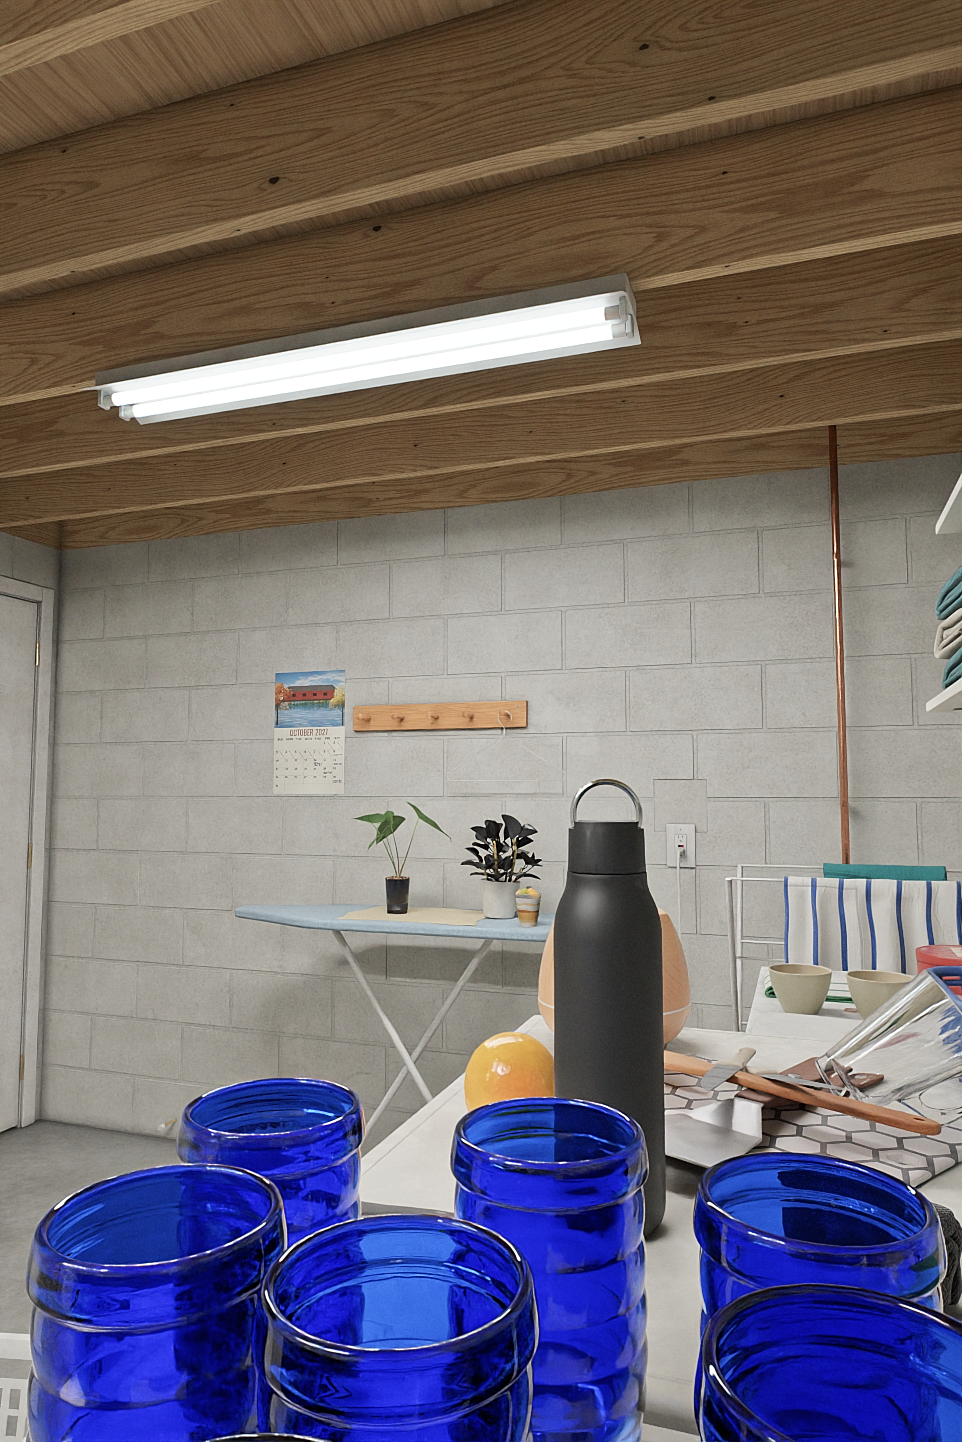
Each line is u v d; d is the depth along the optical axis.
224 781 3.308
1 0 1.180
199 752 3.353
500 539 3.024
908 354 2.308
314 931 3.143
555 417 2.608
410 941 3.023
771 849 2.671
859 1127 0.738
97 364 2.131
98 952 3.436
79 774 3.528
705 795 2.747
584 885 0.589
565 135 1.344
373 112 1.457
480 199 1.834
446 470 2.733
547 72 1.361
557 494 2.973
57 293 2.189
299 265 1.966
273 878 3.212
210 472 2.990
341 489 3.241
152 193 1.594
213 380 1.985
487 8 1.403
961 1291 0.496
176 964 3.319
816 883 1.969
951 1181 0.654
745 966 2.671
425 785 3.047
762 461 2.765
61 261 1.653
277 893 3.202
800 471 2.724
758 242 1.644
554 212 1.779
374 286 1.900
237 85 1.550
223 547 3.386
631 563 2.872
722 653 2.759
